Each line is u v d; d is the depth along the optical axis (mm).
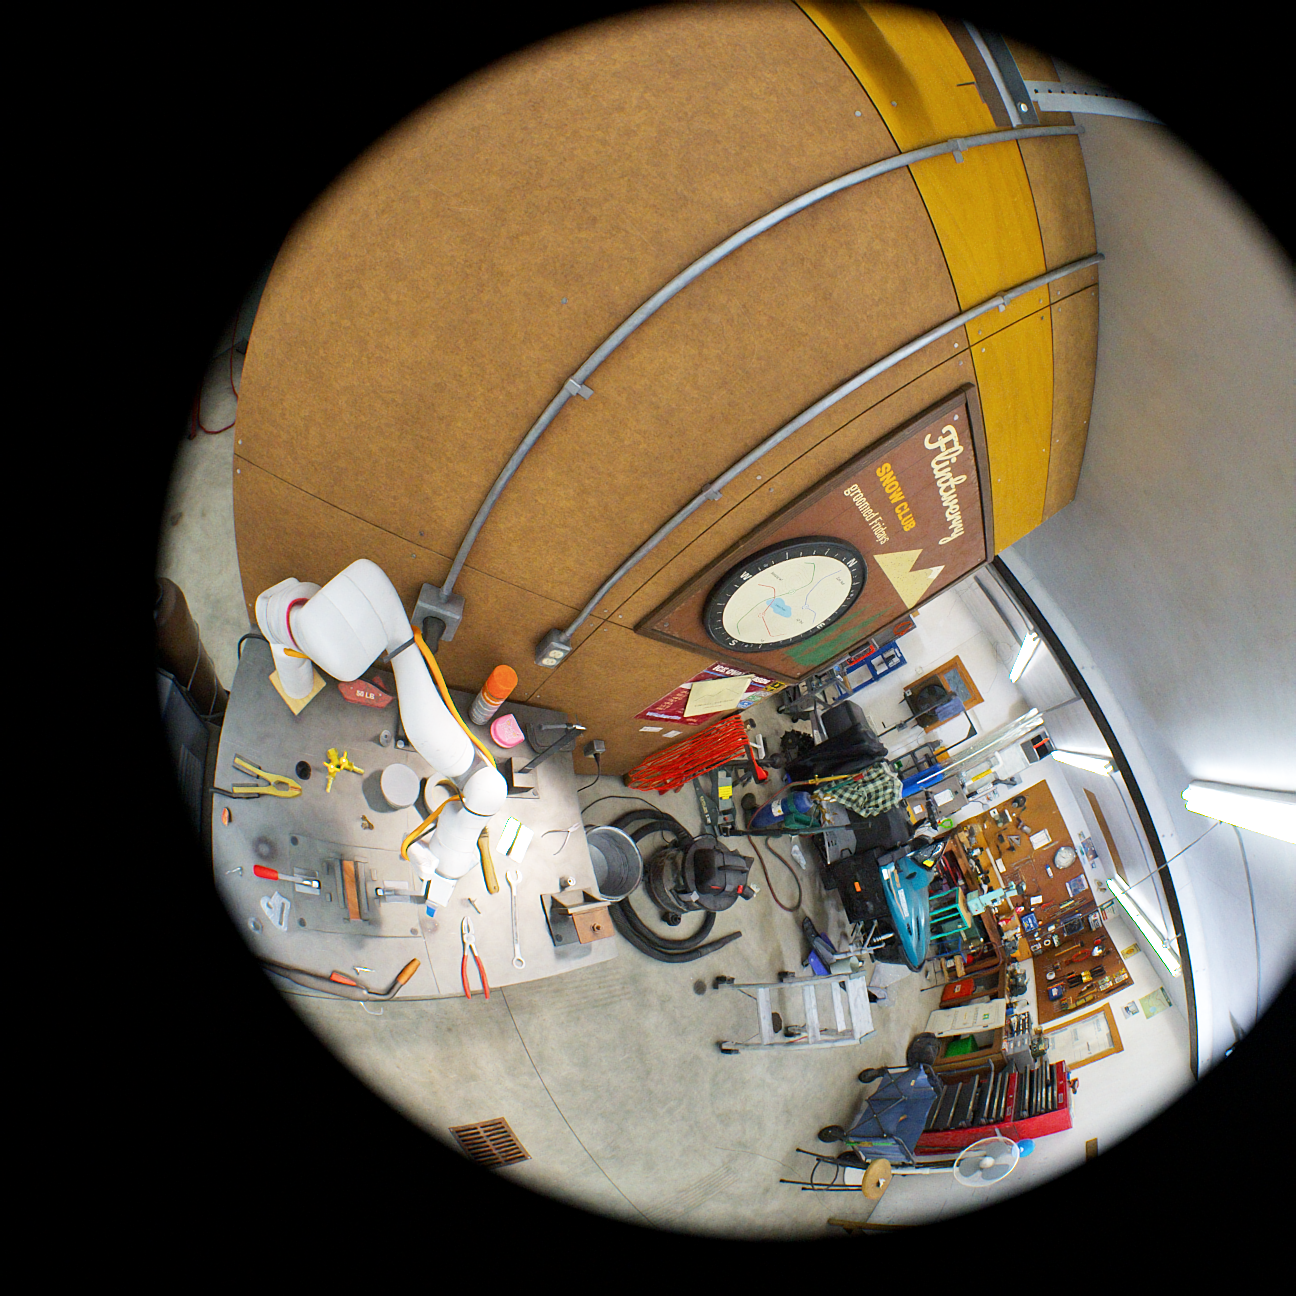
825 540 816
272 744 207
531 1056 485
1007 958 2932
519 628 713
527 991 725
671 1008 1115
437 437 334
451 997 465
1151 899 1447
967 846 4085
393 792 412
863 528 851
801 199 251
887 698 5923
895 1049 1728
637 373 410
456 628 565
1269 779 347
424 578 492
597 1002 902
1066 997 1842
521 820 695
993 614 3955
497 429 379
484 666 760
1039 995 2179
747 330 410
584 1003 857
